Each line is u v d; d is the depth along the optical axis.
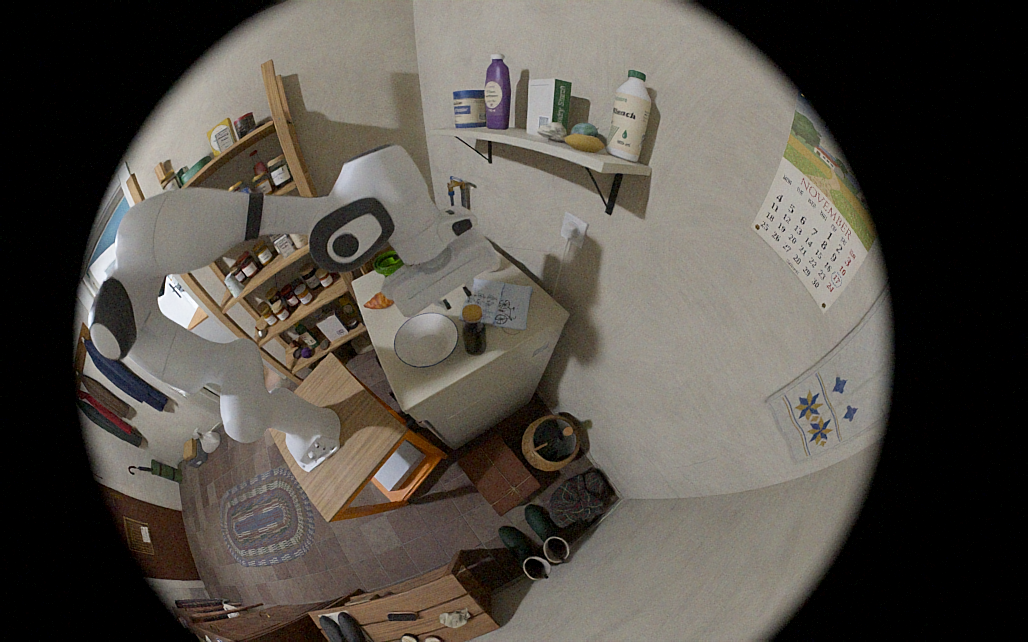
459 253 0.350
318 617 0.360
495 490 0.974
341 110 0.558
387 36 0.294
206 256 0.123
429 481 1.169
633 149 0.262
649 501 0.784
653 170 0.298
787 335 0.180
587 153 0.273
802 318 0.138
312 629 0.315
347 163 0.179
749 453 0.305
